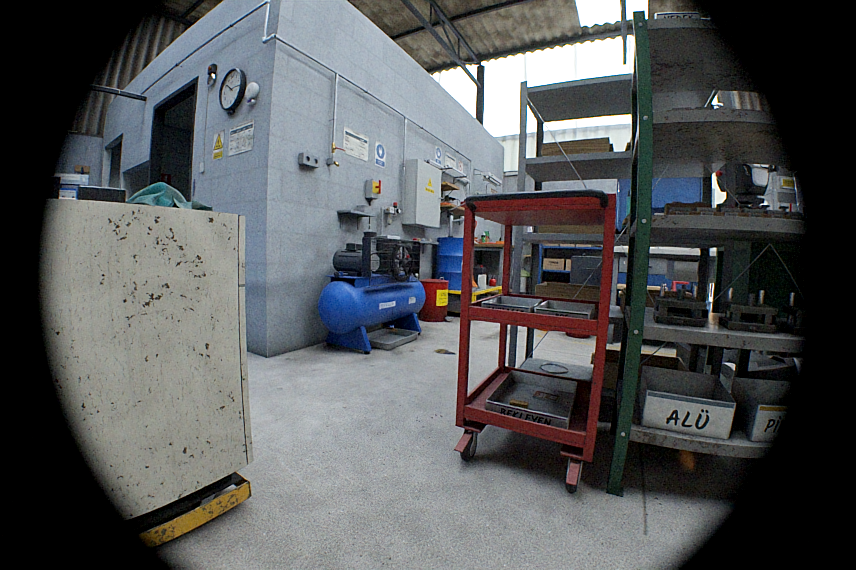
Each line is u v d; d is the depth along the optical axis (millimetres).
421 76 3440
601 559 681
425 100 3544
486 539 765
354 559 692
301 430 1253
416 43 5826
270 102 1969
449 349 2432
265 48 1991
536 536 771
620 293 1474
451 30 5142
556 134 5627
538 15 4807
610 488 915
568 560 689
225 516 777
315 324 2418
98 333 522
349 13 2451
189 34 2560
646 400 899
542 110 1640
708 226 780
